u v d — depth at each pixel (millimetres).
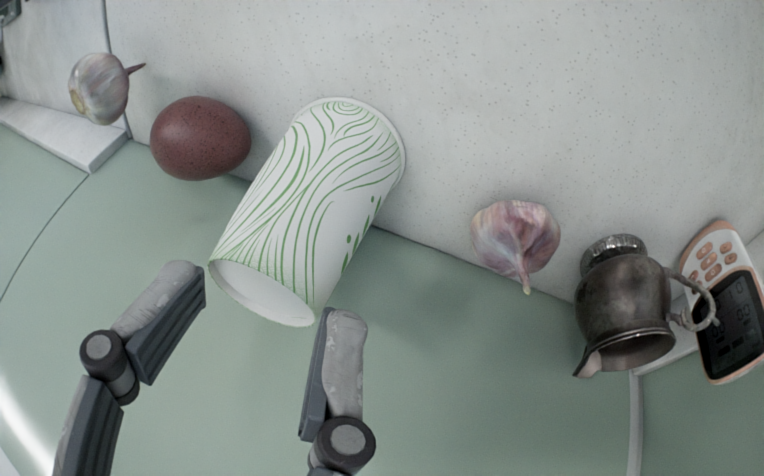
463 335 196
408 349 181
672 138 100
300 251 106
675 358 167
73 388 96
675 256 157
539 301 231
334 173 126
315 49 131
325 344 69
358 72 138
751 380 71
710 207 113
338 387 58
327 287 118
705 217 120
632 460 156
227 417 128
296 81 149
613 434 168
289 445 130
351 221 129
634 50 79
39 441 59
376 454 138
